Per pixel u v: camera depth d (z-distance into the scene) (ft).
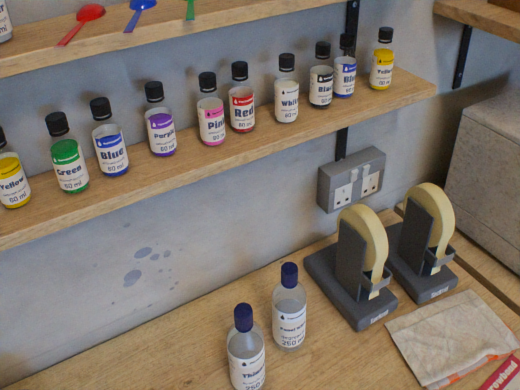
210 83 1.882
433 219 2.491
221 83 2.175
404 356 2.401
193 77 2.083
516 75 3.548
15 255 2.033
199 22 1.598
